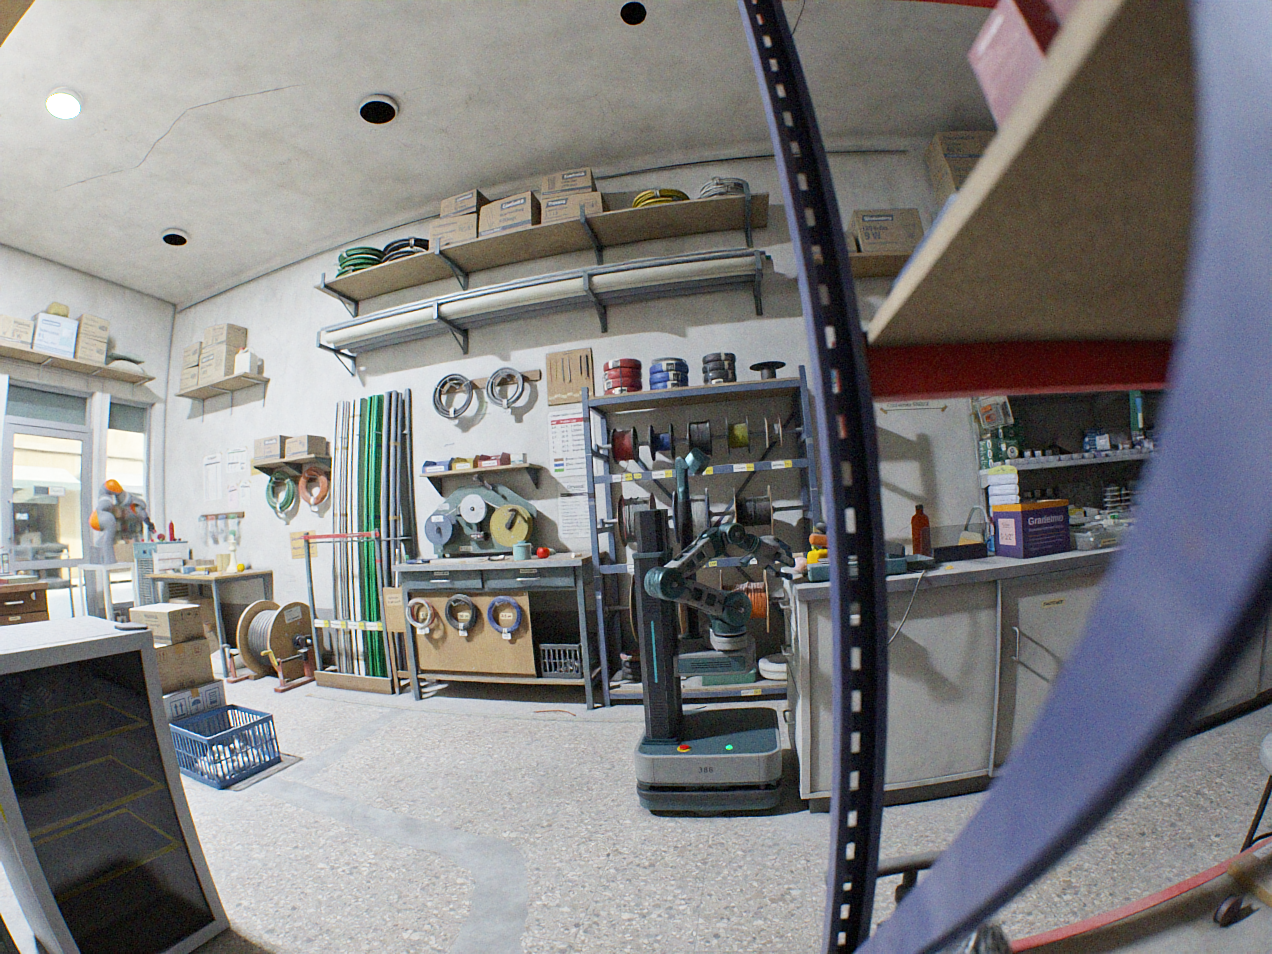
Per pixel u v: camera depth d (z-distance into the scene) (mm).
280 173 2944
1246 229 56
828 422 517
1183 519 88
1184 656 85
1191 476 85
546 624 3466
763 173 3332
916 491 3088
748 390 2847
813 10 2087
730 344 3330
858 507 553
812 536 1699
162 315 4201
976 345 501
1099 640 123
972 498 3017
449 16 2011
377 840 1497
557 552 3472
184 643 1971
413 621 3030
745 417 3047
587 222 3144
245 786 1735
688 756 1671
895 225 2847
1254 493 65
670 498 3318
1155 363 455
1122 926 408
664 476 2900
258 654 3284
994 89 265
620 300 3356
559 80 2622
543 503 3502
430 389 3692
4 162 1610
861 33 2213
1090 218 231
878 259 2910
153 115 1975
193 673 1988
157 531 4139
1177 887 417
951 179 2763
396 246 3365
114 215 2680
